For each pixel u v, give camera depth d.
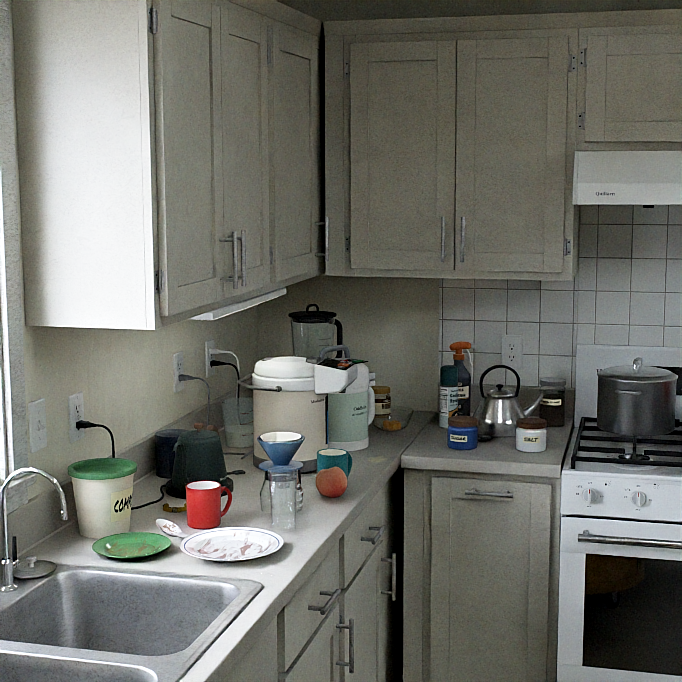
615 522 3.223
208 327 3.652
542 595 3.371
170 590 2.375
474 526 3.402
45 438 2.659
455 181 3.565
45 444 2.660
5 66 2.419
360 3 3.872
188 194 2.610
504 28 3.468
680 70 3.351
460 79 3.504
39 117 2.483
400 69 3.553
